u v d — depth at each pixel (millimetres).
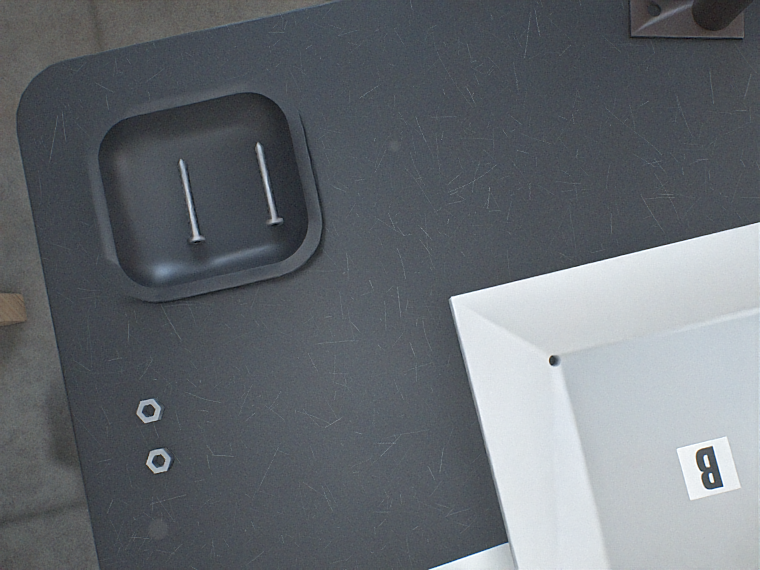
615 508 439
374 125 473
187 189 463
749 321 447
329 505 456
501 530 454
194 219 461
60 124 474
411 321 464
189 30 1241
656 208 469
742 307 447
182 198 469
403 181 471
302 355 463
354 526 455
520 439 442
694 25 474
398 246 468
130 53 478
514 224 468
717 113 473
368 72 476
